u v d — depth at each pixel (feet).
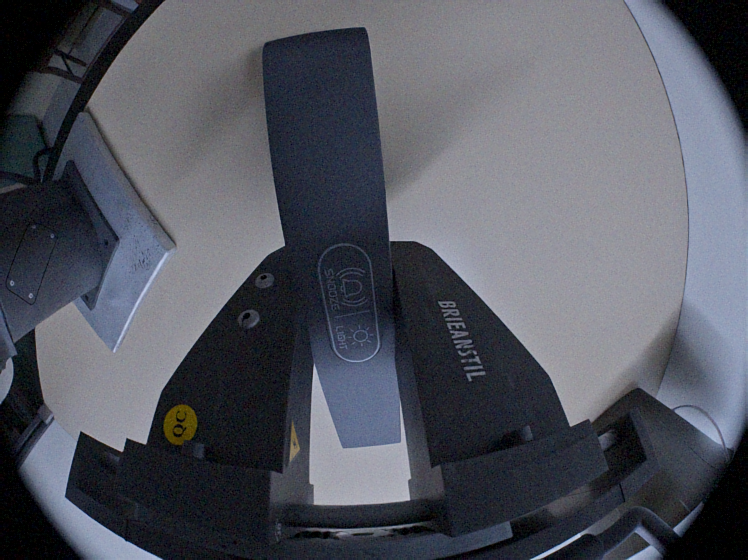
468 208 0.455
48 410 0.727
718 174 0.255
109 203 0.344
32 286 0.179
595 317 0.599
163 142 0.353
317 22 0.298
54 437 0.718
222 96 0.338
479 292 0.526
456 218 0.461
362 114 0.176
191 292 0.480
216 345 0.183
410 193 0.439
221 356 0.175
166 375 0.572
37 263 0.191
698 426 0.545
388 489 0.895
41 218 0.208
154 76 0.288
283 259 0.267
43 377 0.604
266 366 0.172
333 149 0.186
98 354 0.538
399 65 0.345
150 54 0.262
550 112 0.378
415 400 0.169
